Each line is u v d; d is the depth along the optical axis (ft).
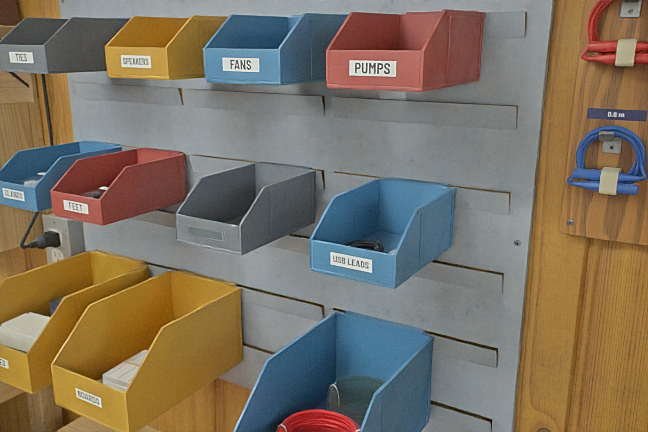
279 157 2.982
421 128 2.577
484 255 2.560
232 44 2.456
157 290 3.420
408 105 2.556
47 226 3.901
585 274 2.425
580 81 2.219
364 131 2.716
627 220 2.242
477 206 2.519
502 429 2.696
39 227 3.988
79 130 3.681
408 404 2.580
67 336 3.187
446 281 2.668
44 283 3.584
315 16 2.316
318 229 2.307
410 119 2.585
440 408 2.796
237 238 2.463
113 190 2.891
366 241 2.504
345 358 2.992
